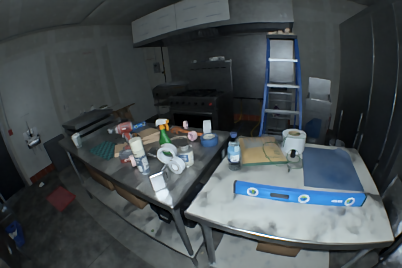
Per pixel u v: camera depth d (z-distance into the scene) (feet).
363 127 4.966
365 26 3.580
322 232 1.357
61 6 4.269
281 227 1.588
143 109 15.021
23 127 5.785
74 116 9.424
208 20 7.015
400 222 1.677
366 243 0.952
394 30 1.818
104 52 10.708
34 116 6.499
